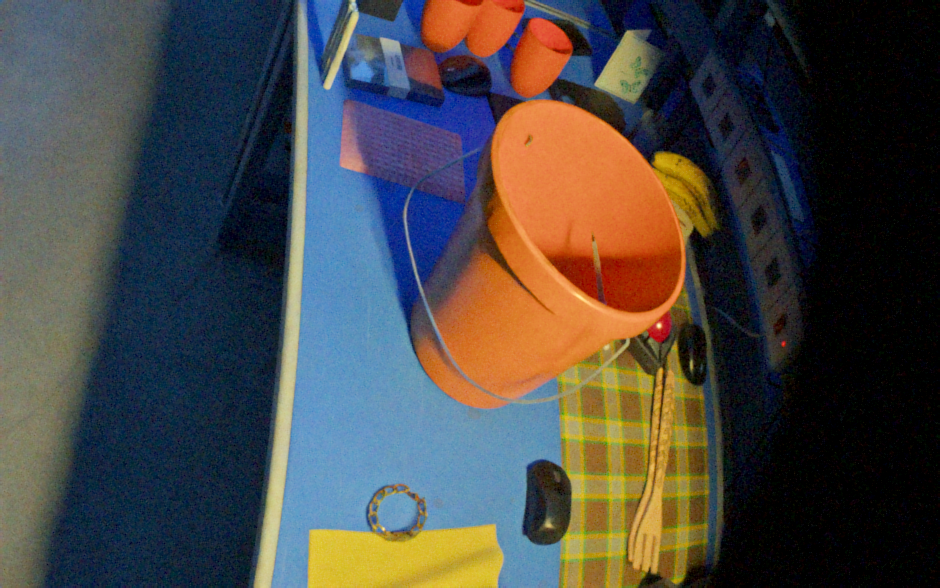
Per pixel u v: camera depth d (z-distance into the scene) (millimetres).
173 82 2338
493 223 587
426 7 1079
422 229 899
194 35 2487
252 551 1492
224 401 1712
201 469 1606
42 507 1527
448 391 748
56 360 1745
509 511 672
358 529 663
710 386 767
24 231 1957
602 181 682
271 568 639
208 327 1829
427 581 615
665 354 766
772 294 625
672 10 1022
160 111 2256
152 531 1511
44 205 2012
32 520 1507
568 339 571
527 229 780
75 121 2203
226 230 1888
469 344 678
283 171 2155
